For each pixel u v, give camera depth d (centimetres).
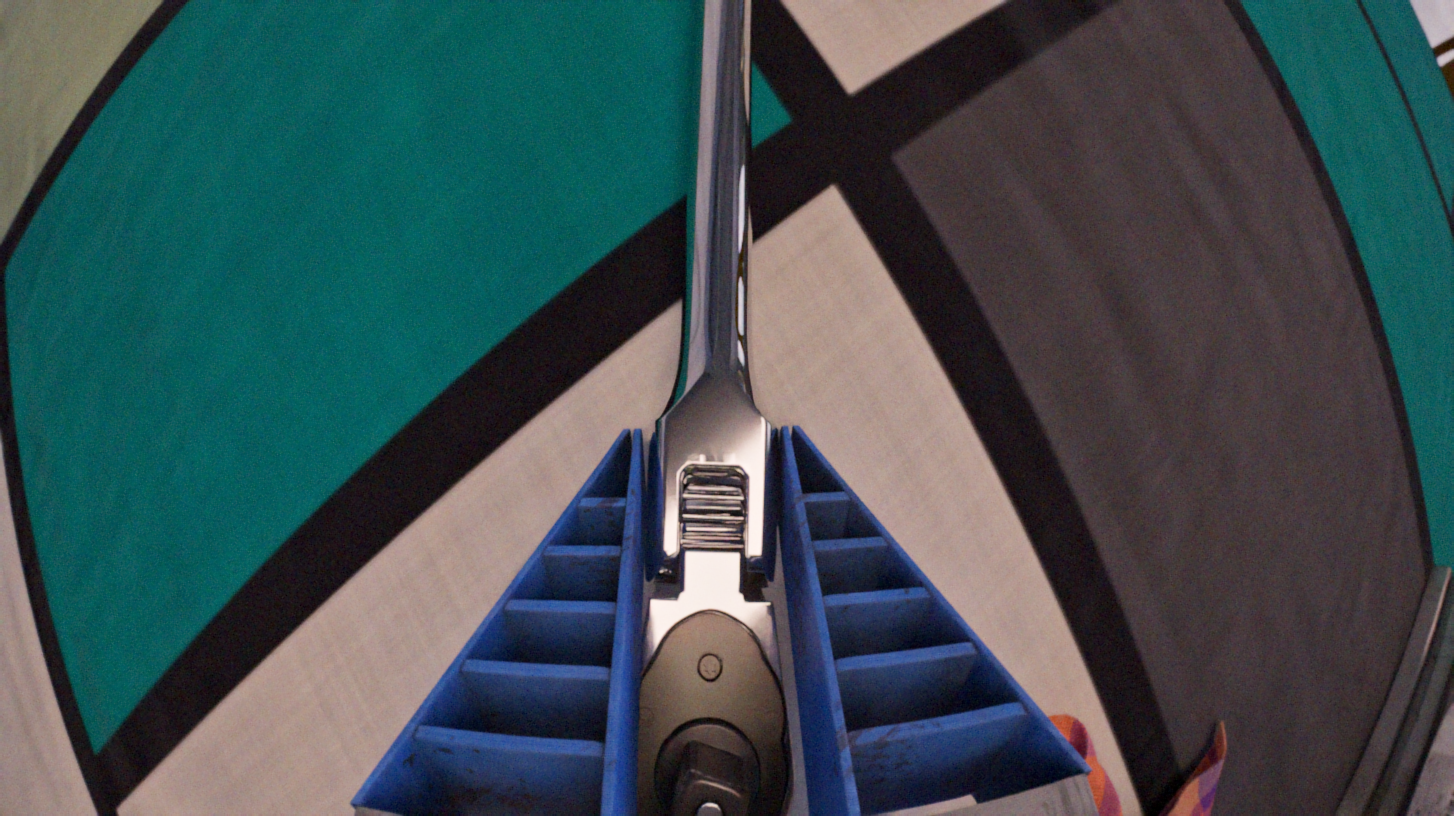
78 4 15.3
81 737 12.0
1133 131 16.6
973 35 16.6
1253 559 15.2
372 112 15.2
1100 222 16.1
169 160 14.7
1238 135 17.2
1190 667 14.7
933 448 15.0
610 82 15.6
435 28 15.6
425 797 7.7
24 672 11.8
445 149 15.2
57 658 12.2
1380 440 16.4
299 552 13.7
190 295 14.2
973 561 14.7
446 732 7.4
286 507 13.8
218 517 13.6
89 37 15.1
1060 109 16.5
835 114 15.9
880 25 16.3
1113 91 16.8
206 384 14.0
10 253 13.7
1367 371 16.7
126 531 13.2
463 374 14.5
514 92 15.5
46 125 14.5
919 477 14.8
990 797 8.8
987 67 16.4
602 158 15.3
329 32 15.5
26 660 11.9
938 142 16.0
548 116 15.4
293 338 14.3
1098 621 14.7
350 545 13.8
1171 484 15.3
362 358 14.4
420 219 14.9
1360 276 17.3
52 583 12.5
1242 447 15.6
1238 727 14.5
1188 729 14.4
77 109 14.7
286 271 14.5
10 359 13.2
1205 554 15.1
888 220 15.6
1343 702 14.8
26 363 13.3
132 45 15.2
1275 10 18.8
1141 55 17.2
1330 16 19.7
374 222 14.8
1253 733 14.5
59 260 13.9
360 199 14.9
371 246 14.7
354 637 13.5
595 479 11.6
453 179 15.1
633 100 15.6
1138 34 17.3
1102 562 14.9
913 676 8.8
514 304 14.8
